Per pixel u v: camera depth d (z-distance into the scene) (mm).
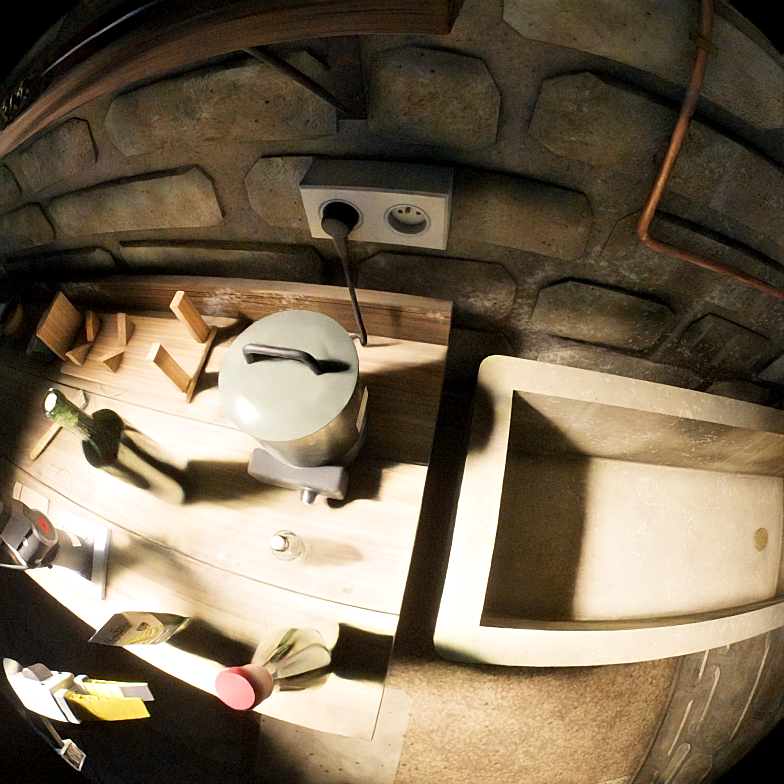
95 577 506
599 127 332
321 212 448
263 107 374
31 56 157
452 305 598
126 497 581
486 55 304
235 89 349
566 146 365
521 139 389
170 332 689
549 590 753
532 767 961
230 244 618
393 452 607
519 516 821
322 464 537
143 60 123
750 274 423
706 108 263
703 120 270
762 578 686
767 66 139
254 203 527
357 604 519
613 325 607
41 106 125
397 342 680
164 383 647
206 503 579
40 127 143
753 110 219
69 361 678
